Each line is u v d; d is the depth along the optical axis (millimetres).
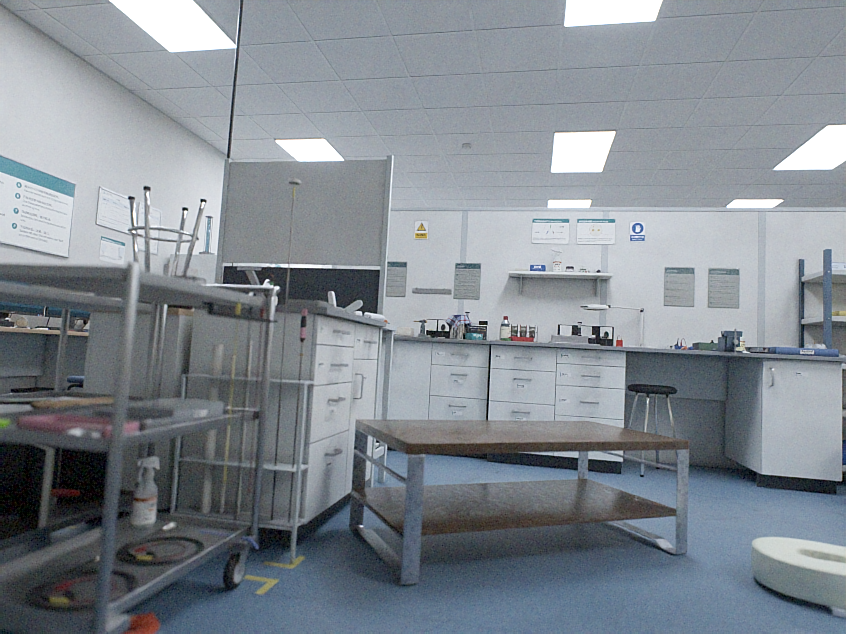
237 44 3260
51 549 1467
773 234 4296
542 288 4613
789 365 3555
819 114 4889
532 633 1496
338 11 3785
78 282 1267
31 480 1685
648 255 4467
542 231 4648
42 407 1717
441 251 4812
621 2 3505
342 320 2330
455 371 4081
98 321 2239
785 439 3524
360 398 2510
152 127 5501
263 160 6913
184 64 4618
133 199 2394
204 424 1458
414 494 1771
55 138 4411
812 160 5901
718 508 2967
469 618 1562
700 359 4277
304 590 1683
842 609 1712
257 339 2114
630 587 1843
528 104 5005
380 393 4181
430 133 5783
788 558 1834
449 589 1748
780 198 7279
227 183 3190
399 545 2123
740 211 4357
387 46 4185
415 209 4886
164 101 5364
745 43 3895
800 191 6962
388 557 1912
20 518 1710
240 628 1437
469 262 4755
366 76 4659
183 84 4987
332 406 2252
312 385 2057
